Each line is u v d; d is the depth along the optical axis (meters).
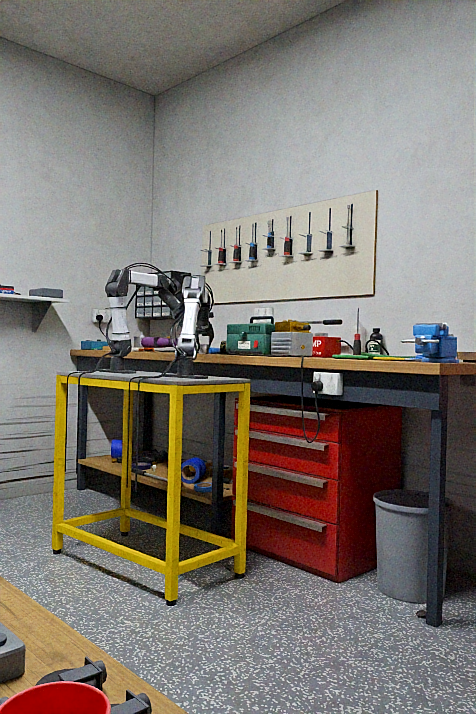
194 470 3.553
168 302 2.897
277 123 3.399
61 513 2.683
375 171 2.921
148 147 4.240
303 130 3.258
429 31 2.725
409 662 1.828
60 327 3.820
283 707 1.580
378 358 2.327
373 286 2.902
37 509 3.394
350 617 2.121
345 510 2.444
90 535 2.520
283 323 2.663
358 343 2.439
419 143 2.751
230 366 2.801
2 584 1.126
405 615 2.151
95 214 3.969
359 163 2.989
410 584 2.255
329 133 3.128
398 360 2.269
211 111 3.817
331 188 3.114
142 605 2.172
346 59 3.057
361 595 2.314
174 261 4.081
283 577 2.472
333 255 3.077
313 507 2.494
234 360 2.723
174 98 4.101
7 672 0.807
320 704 1.598
